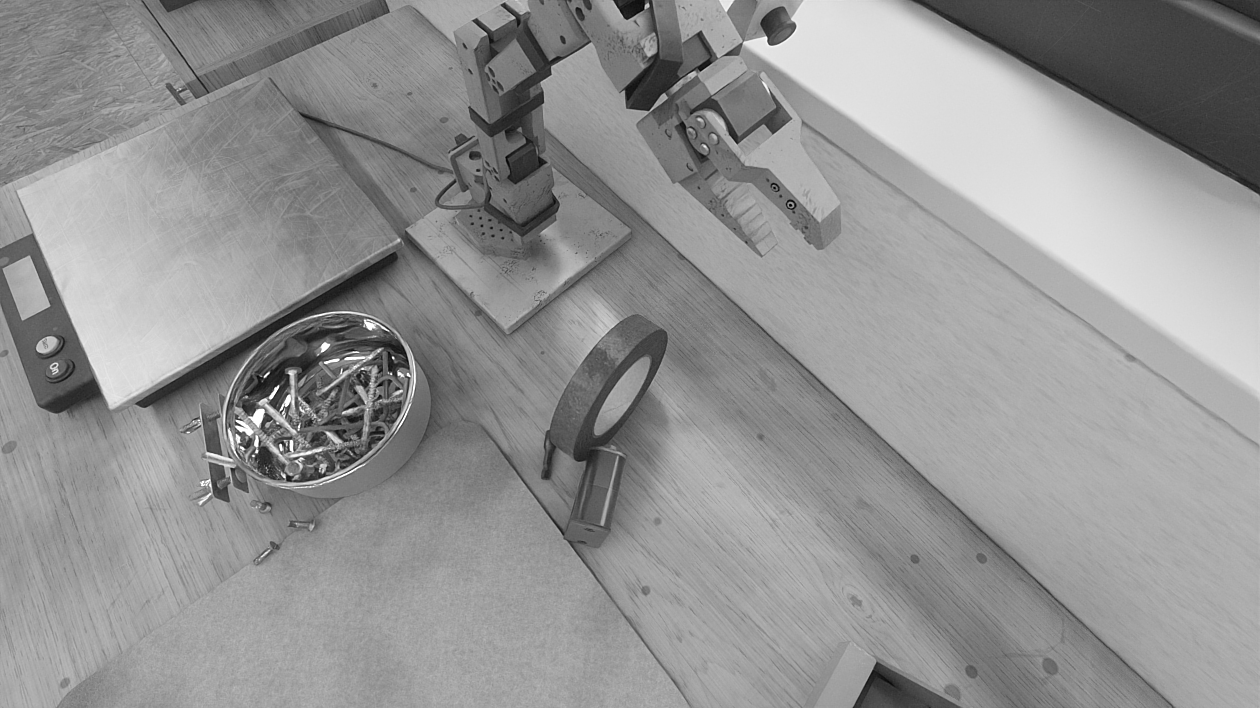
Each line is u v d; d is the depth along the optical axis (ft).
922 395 1.506
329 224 1.990
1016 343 1.184
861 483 1.687
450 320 1.964
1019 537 1.526
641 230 2.135
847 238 1.393
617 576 1.576
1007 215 1.018
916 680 1.242
